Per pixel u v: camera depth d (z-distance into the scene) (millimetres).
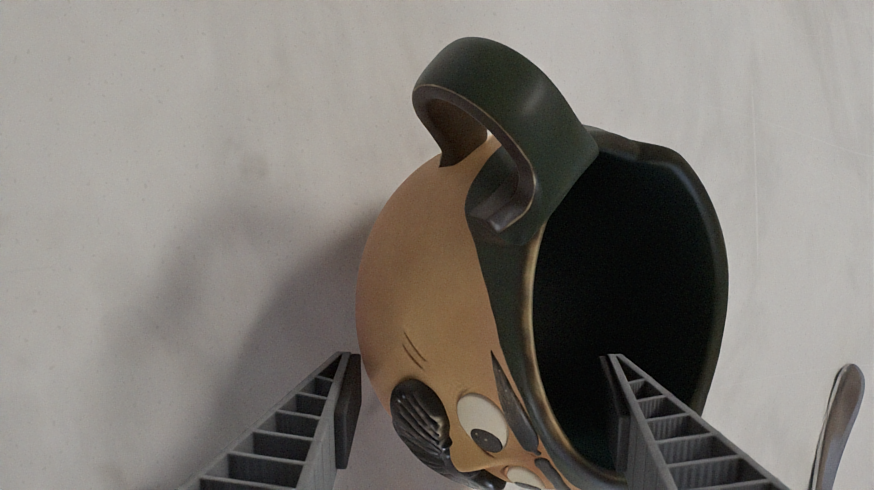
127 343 197
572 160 185
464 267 189
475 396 189
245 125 216
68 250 189
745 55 349
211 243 210
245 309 215
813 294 380
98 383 193
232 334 213
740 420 344
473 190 196
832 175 392
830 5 397
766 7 360
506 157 199
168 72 203
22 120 183
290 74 223
